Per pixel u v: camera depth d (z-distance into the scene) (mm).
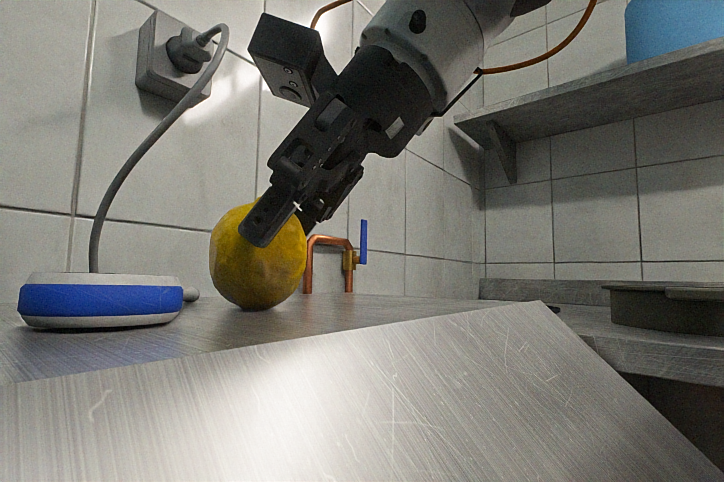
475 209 1163
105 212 302
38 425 63
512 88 1157
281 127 544
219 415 84
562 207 1035
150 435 73
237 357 100
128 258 375
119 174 291
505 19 267
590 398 244
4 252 302
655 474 209
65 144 338
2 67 306
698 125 861
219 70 467
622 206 944
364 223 615
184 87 387
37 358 109
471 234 1127
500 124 993
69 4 345
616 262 945
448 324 200
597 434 205
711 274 825
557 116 938
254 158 503
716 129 840
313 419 99
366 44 274
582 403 228
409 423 120
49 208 326
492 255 1152
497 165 1167
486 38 260
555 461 156
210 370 92
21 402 65
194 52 364
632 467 198
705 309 439
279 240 244
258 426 88
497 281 1119
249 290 250
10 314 217
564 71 1062
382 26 243
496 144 1014
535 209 1081
